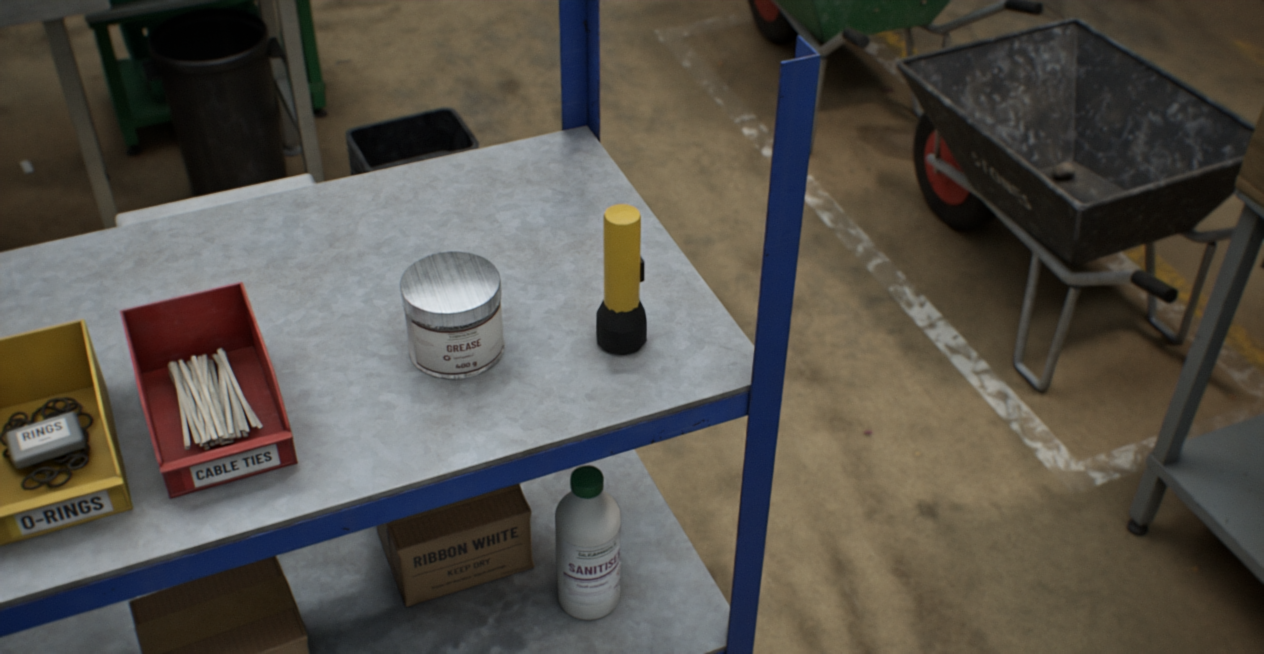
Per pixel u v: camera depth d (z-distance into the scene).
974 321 3.497
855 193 3.917
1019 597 2.833
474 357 1.278
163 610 1.457
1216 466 2.815
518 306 1.370
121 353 1.309
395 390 1.276
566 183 1.533
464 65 4.427
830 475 3.086
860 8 3.799
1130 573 2.885
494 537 1.573
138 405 1.256
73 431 1.183
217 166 3.643
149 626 1.440
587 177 1.542
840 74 4.415
